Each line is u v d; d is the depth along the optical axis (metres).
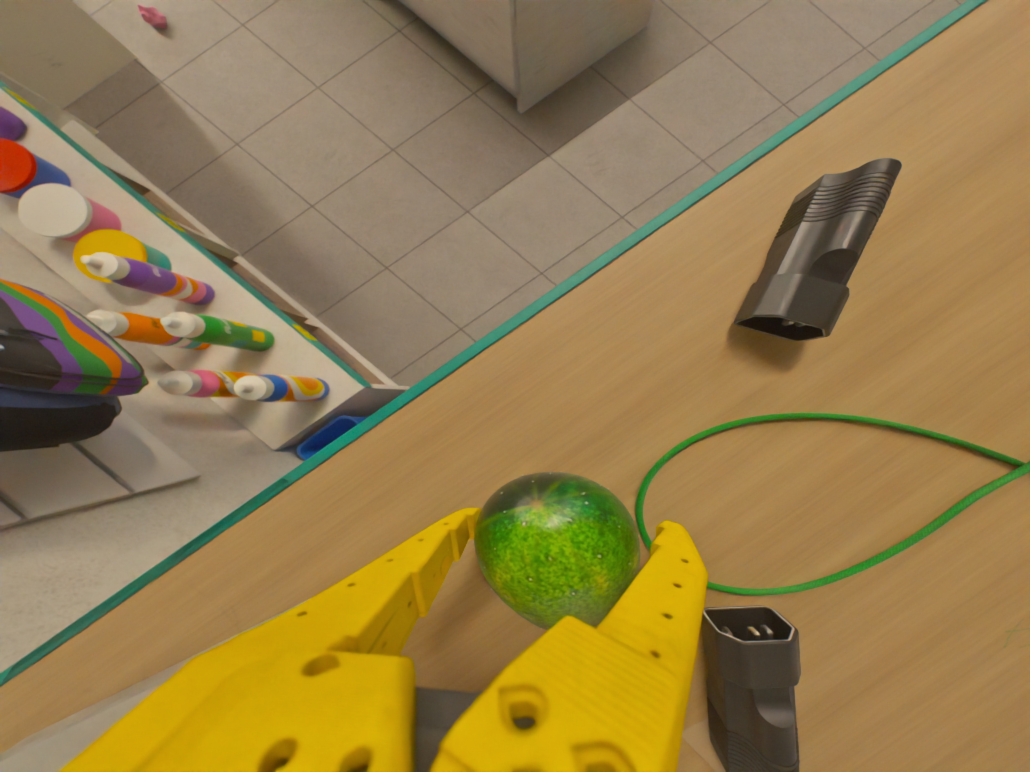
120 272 0.606
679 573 0.076
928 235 0.157
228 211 1.072
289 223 1.073
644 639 0.058
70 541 0.404
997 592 0.158
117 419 0.557
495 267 1.077
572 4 0.855
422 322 1.078
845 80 1.075
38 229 0.705
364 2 1.067
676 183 1.077
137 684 0.153
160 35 1.066
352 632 0.060
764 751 0.131
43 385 0.335
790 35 1.073
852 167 0.156
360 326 1.077
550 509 0.084
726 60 1.073
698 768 0.159
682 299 0.156
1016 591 0.158
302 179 1.072
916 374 0.157
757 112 1.075
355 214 1.074
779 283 0.135
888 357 0.157
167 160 1.070
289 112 1.070
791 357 0.157
